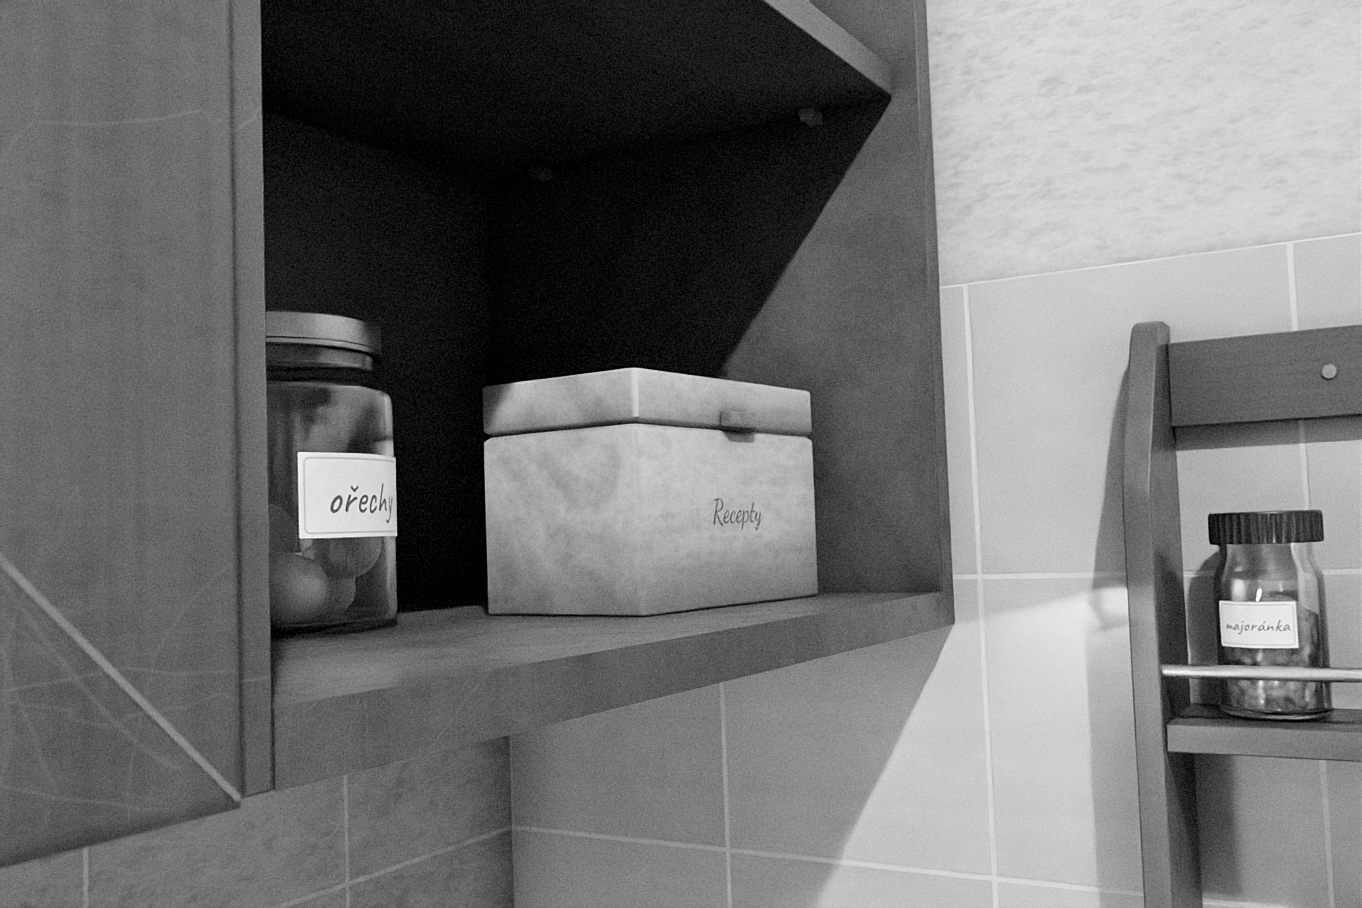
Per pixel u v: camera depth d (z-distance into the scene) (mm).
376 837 708
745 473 611
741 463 609
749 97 672
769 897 719
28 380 215
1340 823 578
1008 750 655
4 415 211
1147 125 636
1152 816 550
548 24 567
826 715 705
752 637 474
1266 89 610
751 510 613
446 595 762
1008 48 673
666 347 745
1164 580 572
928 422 664
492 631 488
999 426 663
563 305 783
